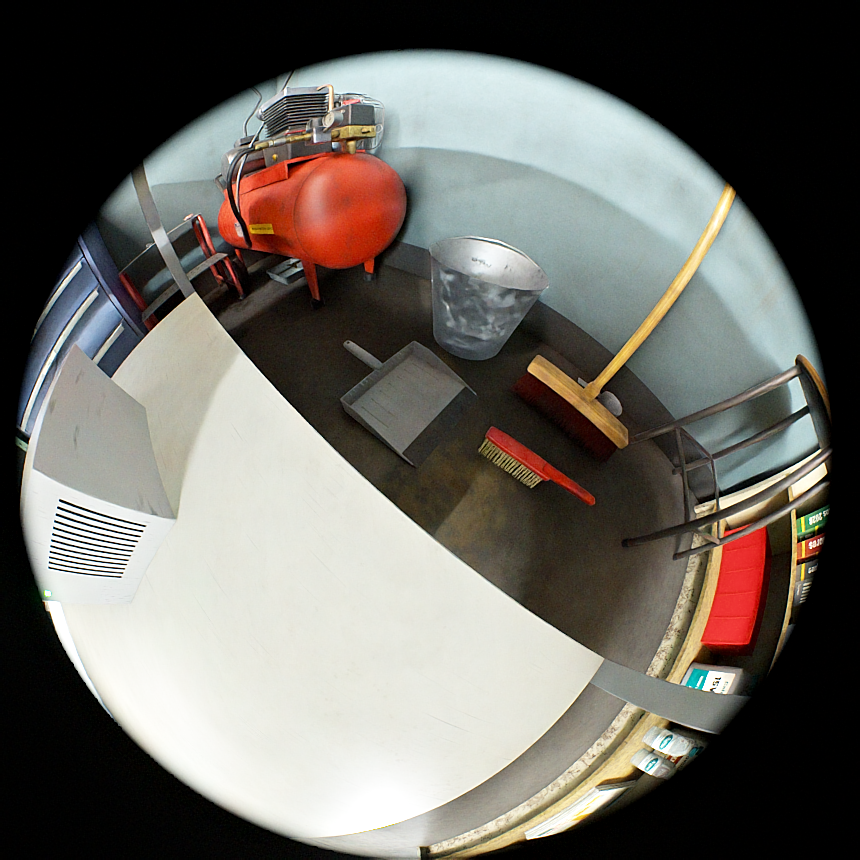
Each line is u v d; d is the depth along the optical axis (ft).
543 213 1.115
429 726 0.438
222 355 0.901
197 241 1.477
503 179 1.003
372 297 2.247
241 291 2.122
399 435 1.629
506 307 1.346
